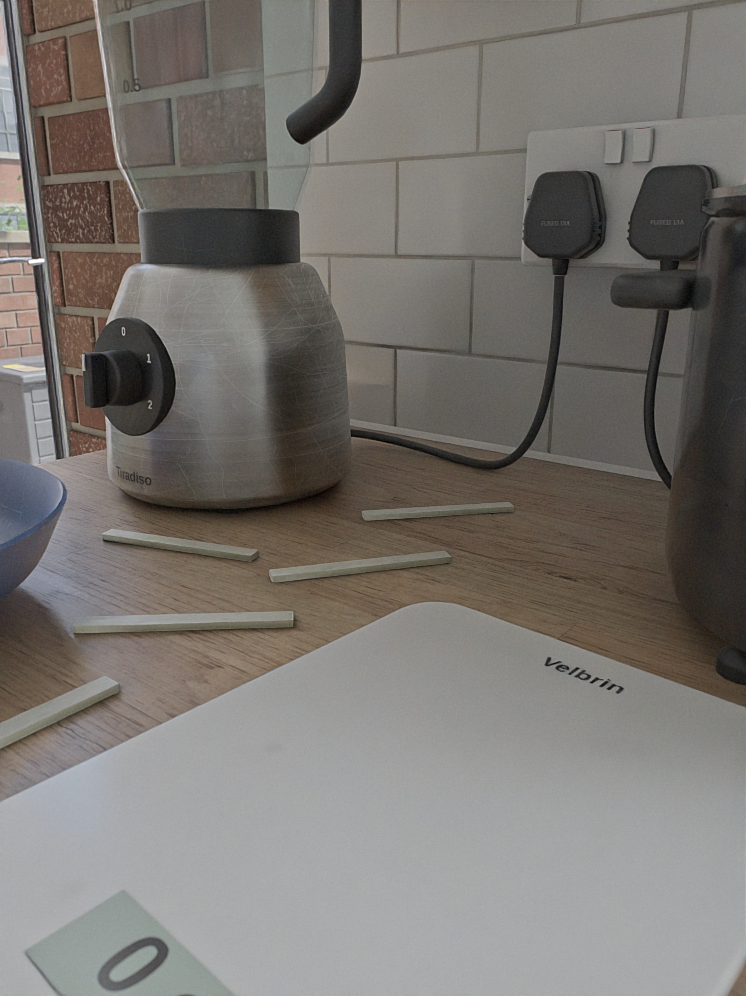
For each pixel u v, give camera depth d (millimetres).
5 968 174
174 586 409
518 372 640
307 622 371
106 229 938
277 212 503
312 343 509
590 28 546
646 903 192
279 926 185
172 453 499
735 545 309
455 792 230
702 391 325
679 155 491
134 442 510
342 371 546
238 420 493
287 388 501
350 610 383
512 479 590
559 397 623
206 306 482
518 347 635
